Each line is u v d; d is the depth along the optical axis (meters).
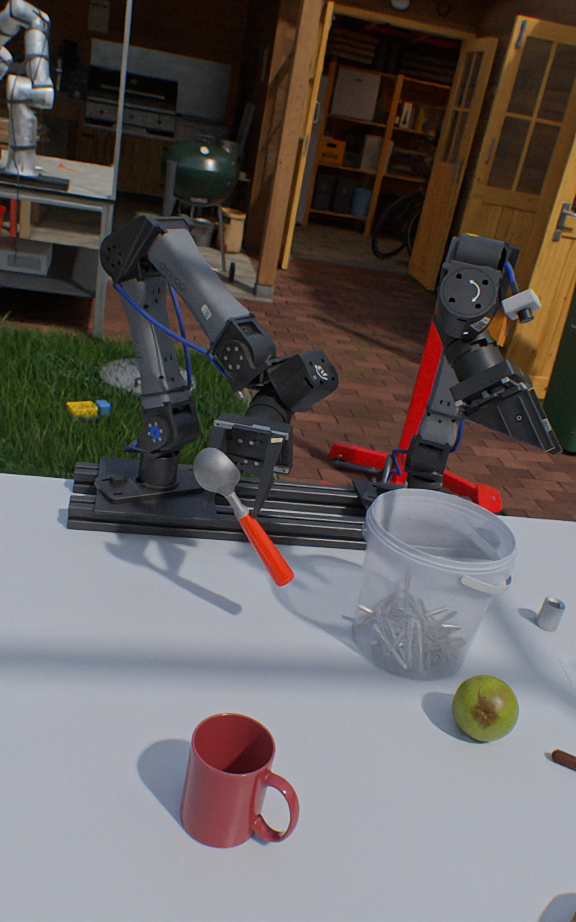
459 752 0.951
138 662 0.995
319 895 0.749
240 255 7.144
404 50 9.113
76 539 1.220
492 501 3.138
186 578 1.177
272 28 6.954
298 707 0.973
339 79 8.679
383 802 0.863
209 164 5.641
